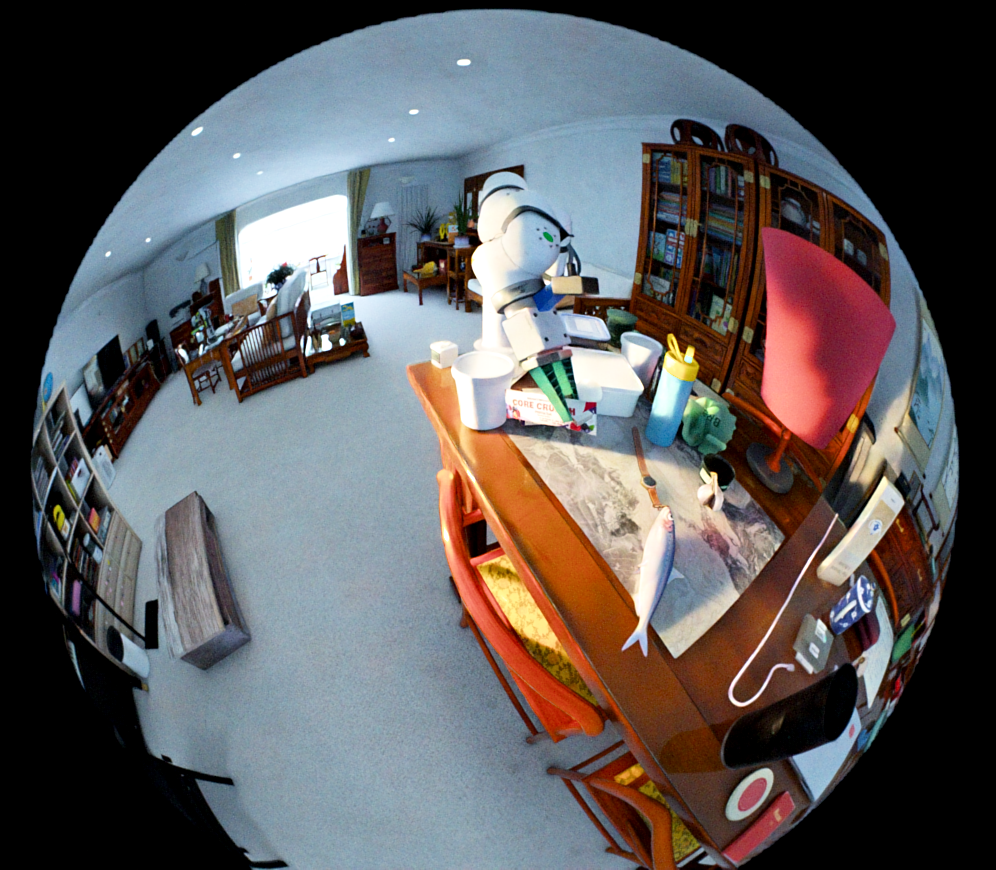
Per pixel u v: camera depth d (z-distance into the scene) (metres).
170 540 0.998
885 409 0.612
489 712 0.945
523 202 0.328
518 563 0.495
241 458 1.844
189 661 0.702
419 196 4.150
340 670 1.007
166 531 1.026
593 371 0.740
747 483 0.605
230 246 2.927
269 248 5.874
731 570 0.443
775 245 0.297
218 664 0.856
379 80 0.558
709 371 1.642
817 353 0.321
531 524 0.530
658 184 1.288
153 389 2.872
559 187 2.450
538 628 0.745
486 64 0.531
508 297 0.381
